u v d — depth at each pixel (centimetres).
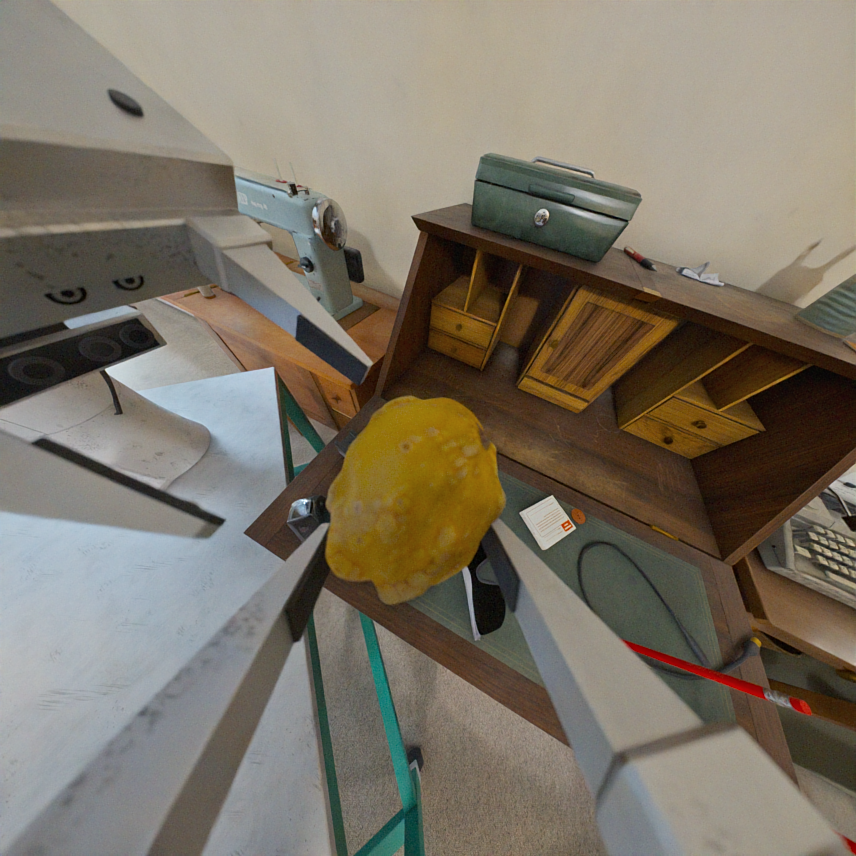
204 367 139.4
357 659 74.3
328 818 20.6
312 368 50.3
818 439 32.9
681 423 45.5
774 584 38.6
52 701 21.7
